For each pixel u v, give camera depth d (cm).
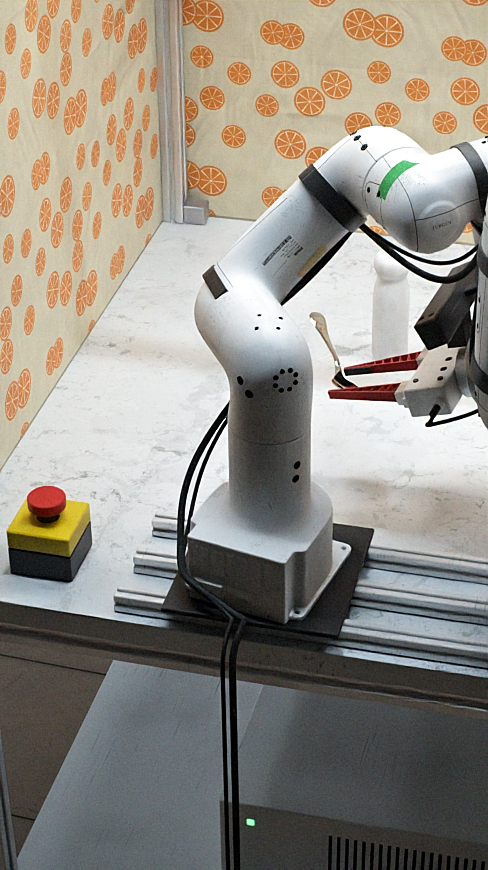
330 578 183.4
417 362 193.6
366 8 234.6
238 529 178.5
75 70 211.8
